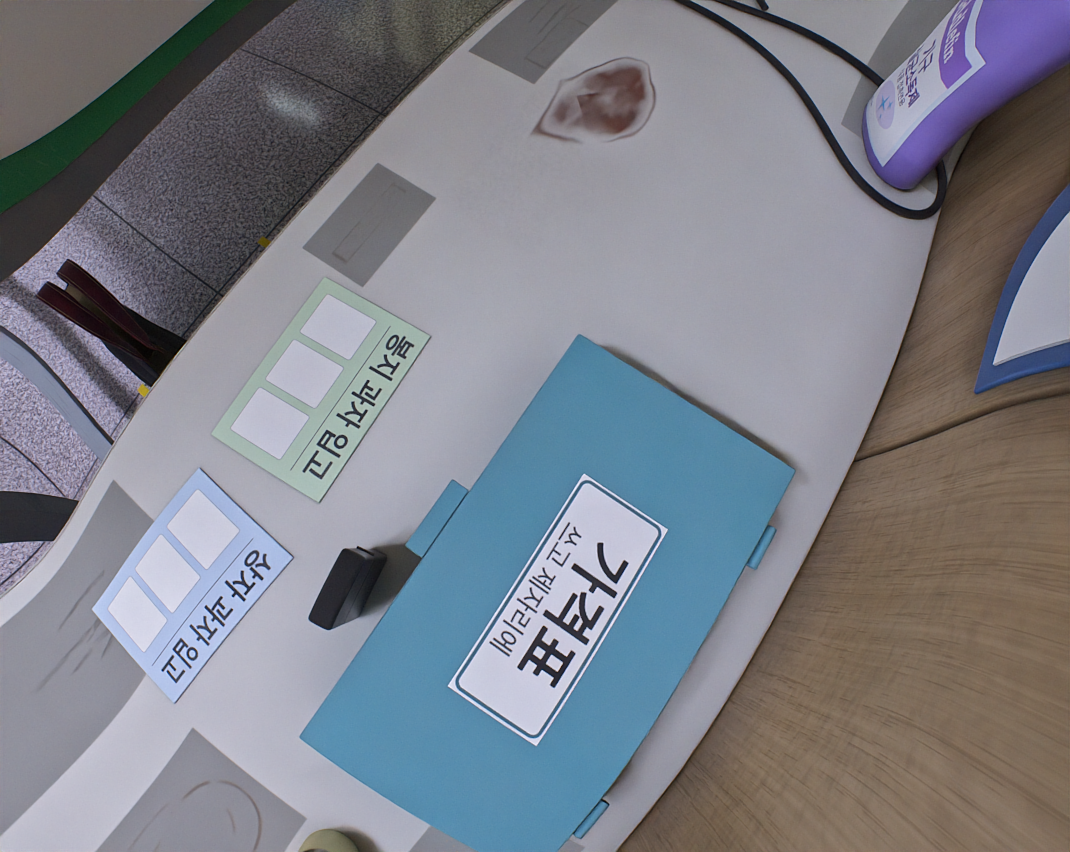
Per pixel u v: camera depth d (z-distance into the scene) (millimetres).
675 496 288
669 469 291
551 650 267
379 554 307
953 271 330
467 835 242
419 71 1462
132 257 1300
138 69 358
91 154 373
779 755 222
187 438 332
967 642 165
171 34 358
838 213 388
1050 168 299
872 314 368
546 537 280
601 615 272
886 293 373
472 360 351
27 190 345
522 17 427
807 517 332
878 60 439
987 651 158
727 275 372
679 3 441
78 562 309
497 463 289
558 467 290
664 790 290
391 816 281
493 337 355
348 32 1502
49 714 287
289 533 320
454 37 1500
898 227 389
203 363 345
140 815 276
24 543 1110
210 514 320
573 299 364
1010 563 168
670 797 282
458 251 370
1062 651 147
